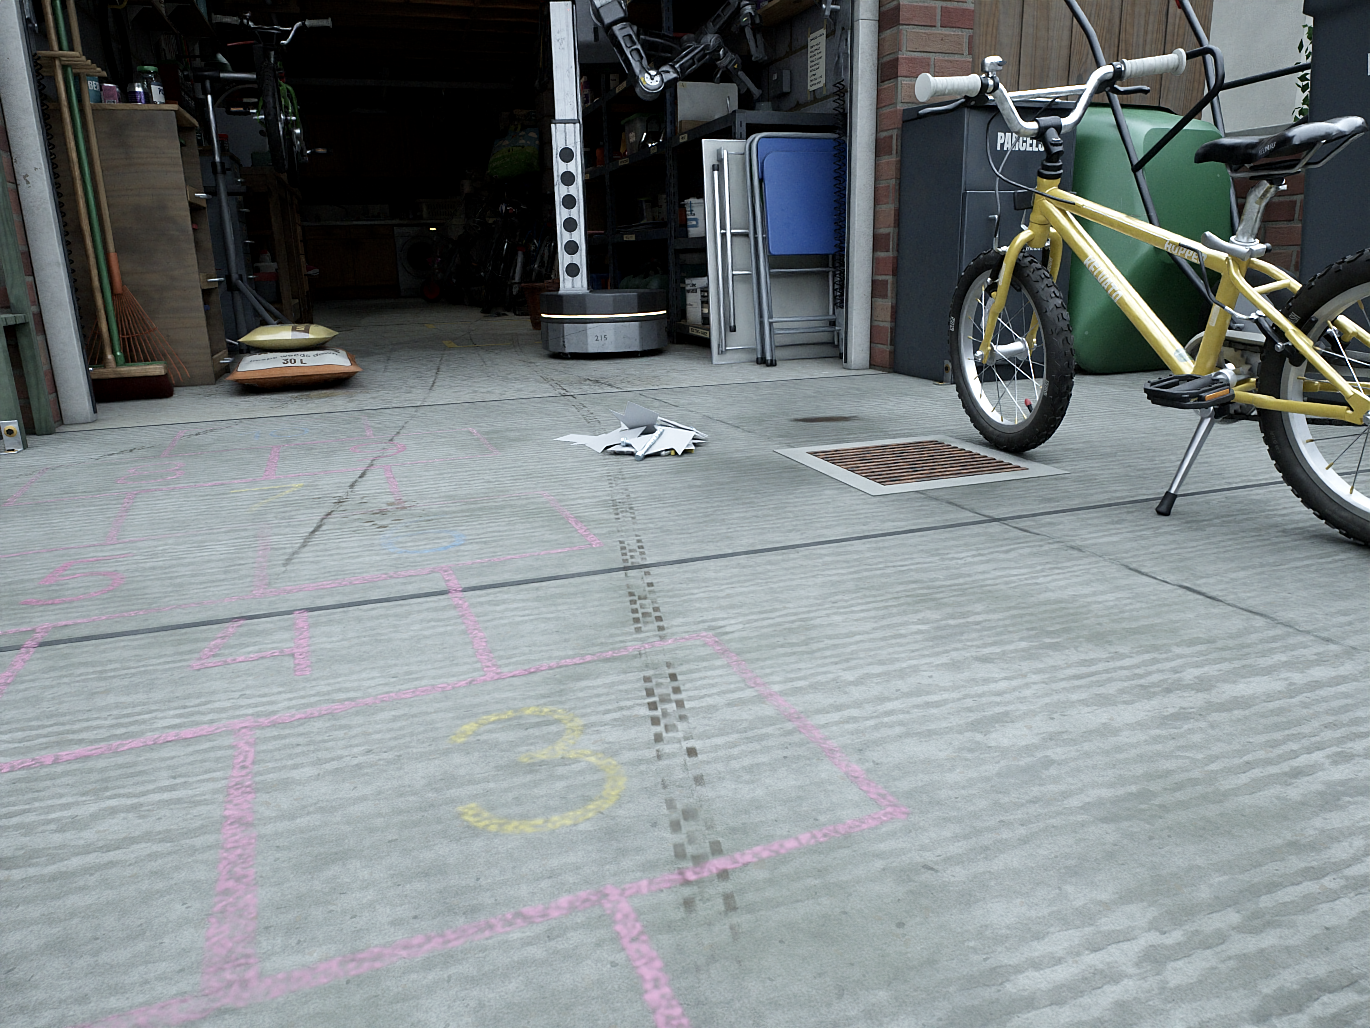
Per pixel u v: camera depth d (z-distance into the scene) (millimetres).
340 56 8924
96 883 590
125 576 1191
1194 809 641
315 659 925
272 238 5818
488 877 590
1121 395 2467
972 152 2570
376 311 8020
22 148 2233
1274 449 1253
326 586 1133
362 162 10835
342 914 558
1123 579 1094
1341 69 2031
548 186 8347
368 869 600
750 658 905
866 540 1268
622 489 1582
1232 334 1332
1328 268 1123
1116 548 1208
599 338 3574
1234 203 2739
